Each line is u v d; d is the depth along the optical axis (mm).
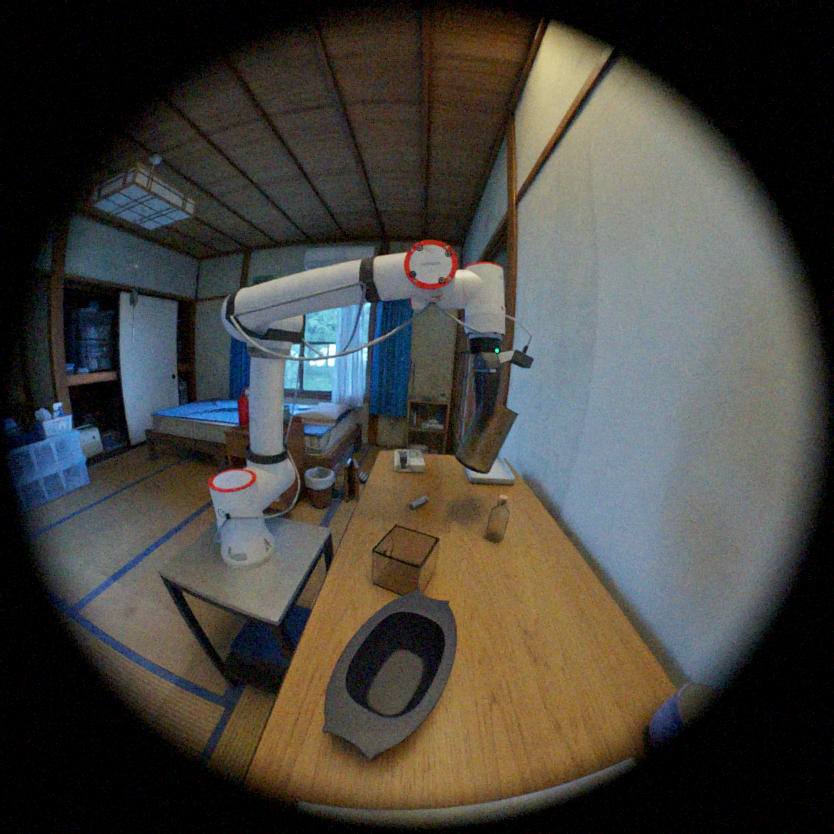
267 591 438
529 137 722
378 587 357
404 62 625
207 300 2906
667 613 230
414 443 3270
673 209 244
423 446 3114
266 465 589
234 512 465
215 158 1082
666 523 282
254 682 491
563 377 666
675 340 290
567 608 306
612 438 447
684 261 250
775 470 138
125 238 1571
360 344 3069
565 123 453
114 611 570
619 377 433
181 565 428
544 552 446
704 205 191
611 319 451
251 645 537
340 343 2951
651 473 332
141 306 2030
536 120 633
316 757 118
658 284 311
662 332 316
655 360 336
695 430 254
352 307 2893
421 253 342
